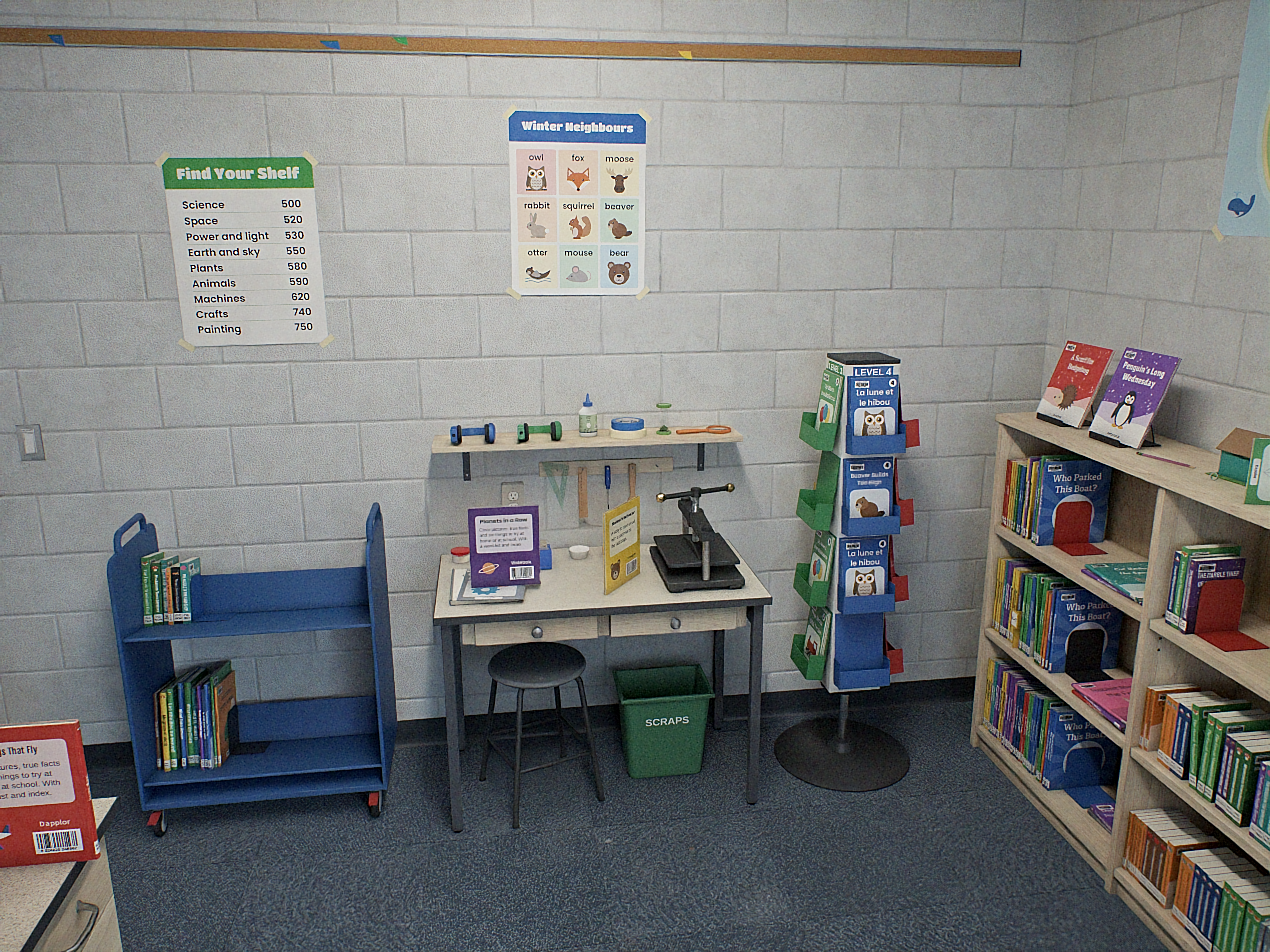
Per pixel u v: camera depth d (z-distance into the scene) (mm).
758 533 3487
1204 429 2720
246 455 3145
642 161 3106
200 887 2748
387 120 2964
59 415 3027
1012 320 3436
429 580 3342
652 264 3194
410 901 2690
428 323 3131
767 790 3205
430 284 3102
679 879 2776
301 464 3179
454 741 2909
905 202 3273
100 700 3270
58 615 3179
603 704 3560
